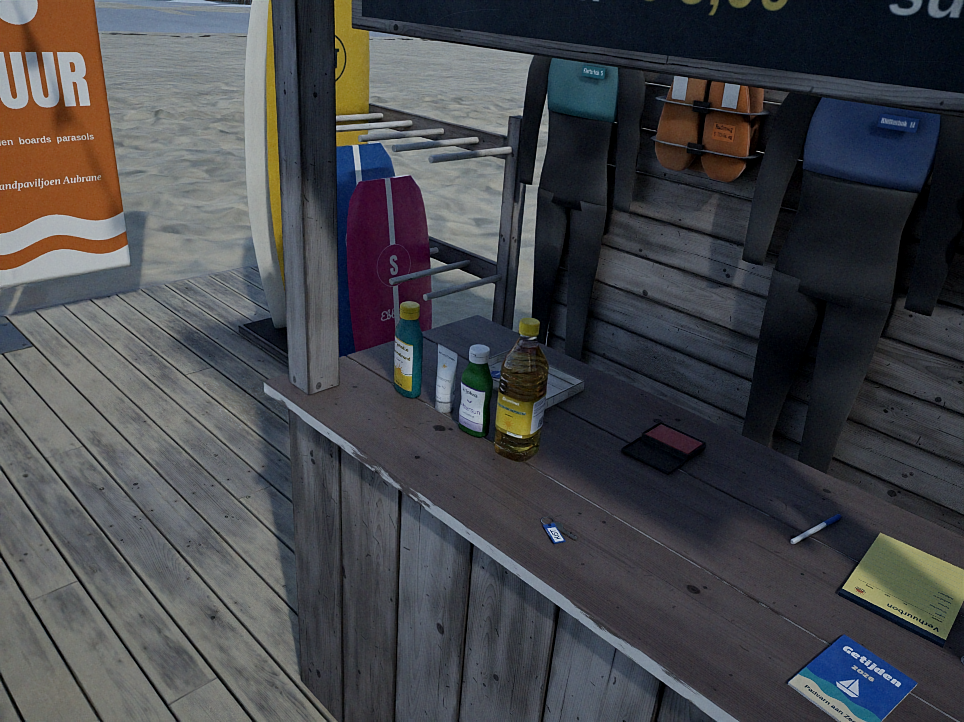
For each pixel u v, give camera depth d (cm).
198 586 242.1
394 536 153.4
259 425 330.4
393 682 170.7
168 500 280.0
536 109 291.6
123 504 276.0
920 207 214.0
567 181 290.1
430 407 162.5
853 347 230.6
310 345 158.7
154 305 438.1
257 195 367.2
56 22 354.0
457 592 142.4
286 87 138.5
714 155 243.9
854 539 131.8
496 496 135.7
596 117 273.0
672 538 128.5
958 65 66.9
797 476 148.4
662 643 107.3
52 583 238.9
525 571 119.8
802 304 238.1
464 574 139.2
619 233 289.1
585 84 272.0
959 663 107.8
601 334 308.5
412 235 345.4
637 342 296.7
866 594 118.5
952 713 99.9
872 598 117.8
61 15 354.4
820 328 243.6
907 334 225.4
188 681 209.8
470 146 331.5
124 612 230.4
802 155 233.3
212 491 286.5
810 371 249.7
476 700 147.7
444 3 108.2
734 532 131.2
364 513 159.6
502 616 134.2
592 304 307.7
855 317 227.4
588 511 133.6
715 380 276.2
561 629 123.5
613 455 150.6
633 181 271.4
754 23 78.4
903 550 129.0
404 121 351.6
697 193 261.7
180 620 229.0
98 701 202.2
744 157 237.7
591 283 298.1
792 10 75.5
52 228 384.7
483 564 134.1
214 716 200.5
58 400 337.4
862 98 73.1
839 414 240.3
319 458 167.4
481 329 201.6
